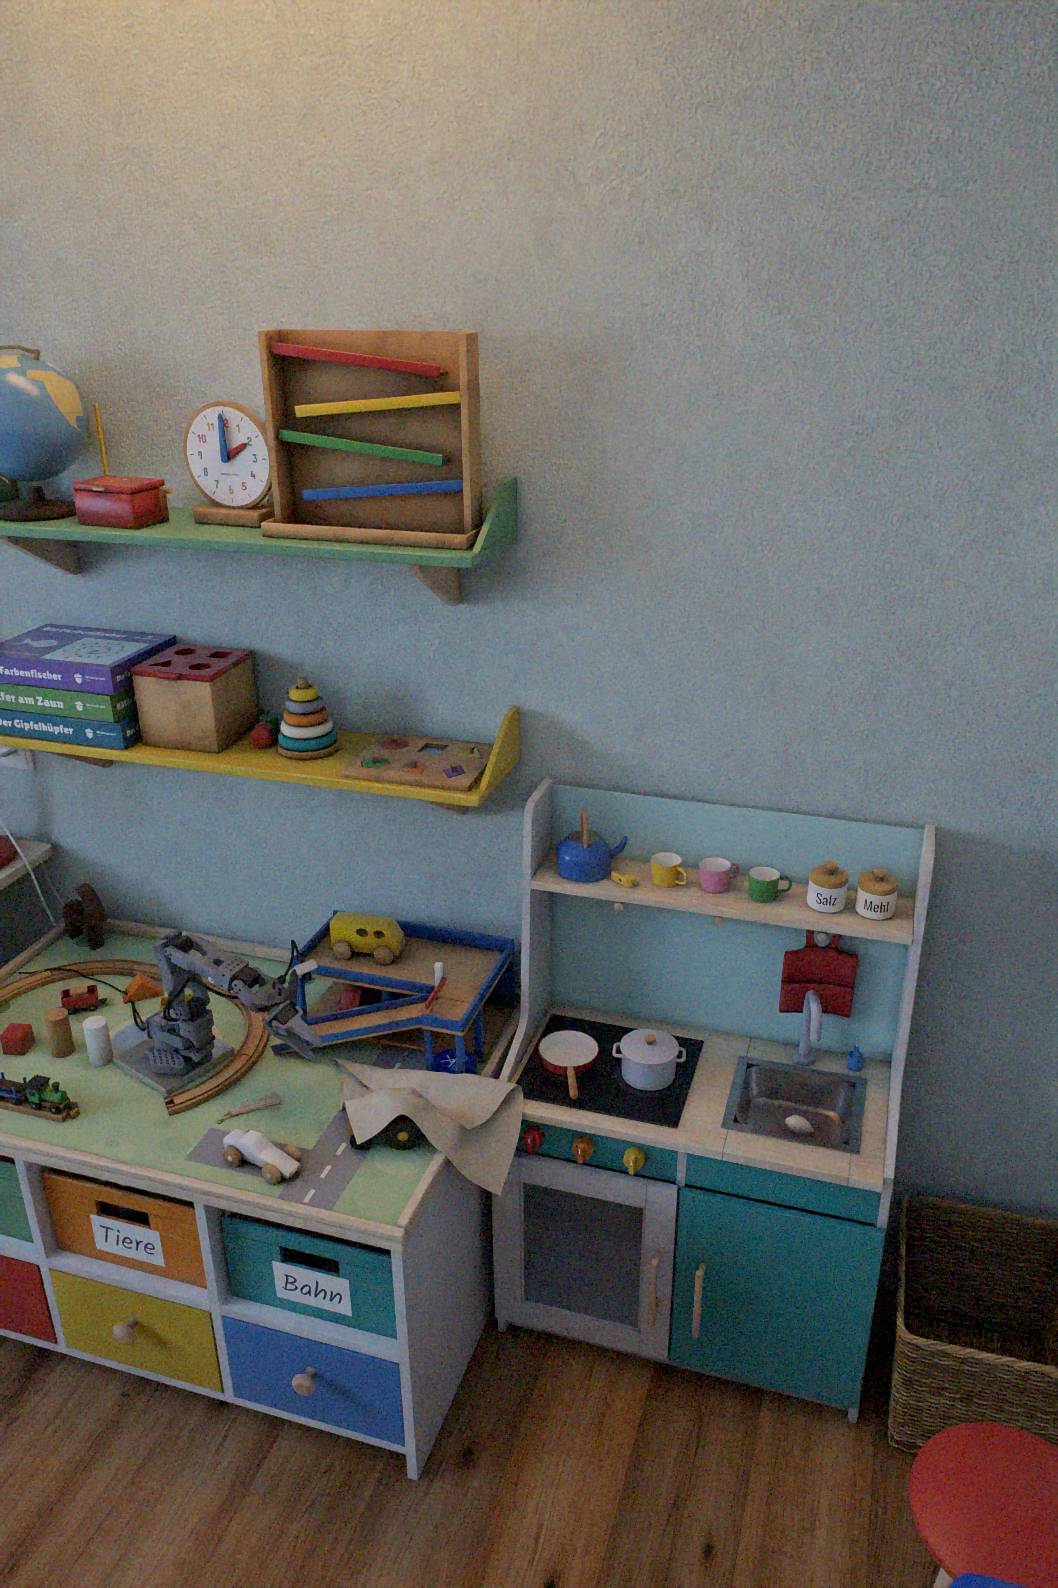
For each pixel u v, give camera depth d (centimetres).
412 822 216.2
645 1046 195.8
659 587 184.8
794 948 200.1
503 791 207.9
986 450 163.2
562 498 183.9
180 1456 194.0
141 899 244.0
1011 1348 211.6
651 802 197.3
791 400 168.2
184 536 183.3
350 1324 183.8
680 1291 196.8
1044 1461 164.6
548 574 189.5
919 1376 185.3
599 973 214.1
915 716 180.7
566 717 198.5
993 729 178.0
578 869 194.1
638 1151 188.7
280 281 183.7
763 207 159.7
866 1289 184.9
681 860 193.1
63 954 237.5
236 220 182.0
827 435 168.6
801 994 199.6
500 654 197.6
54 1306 201.7
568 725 199.0
